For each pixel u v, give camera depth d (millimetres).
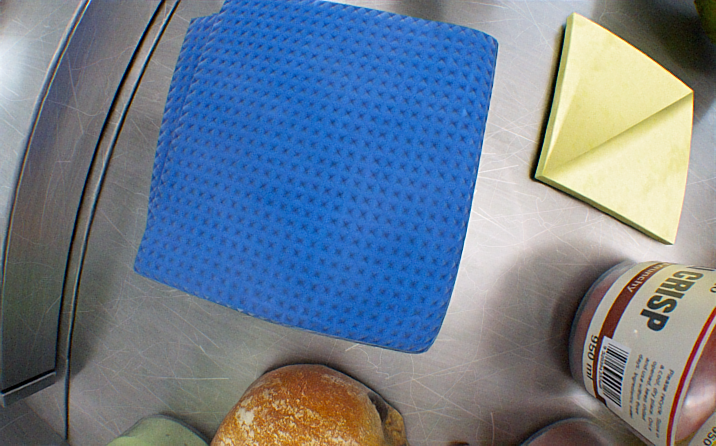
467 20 144
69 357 160
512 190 141
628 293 107
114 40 138
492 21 143
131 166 155
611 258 136
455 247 132
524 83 142
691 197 132
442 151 131
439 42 132
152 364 152
